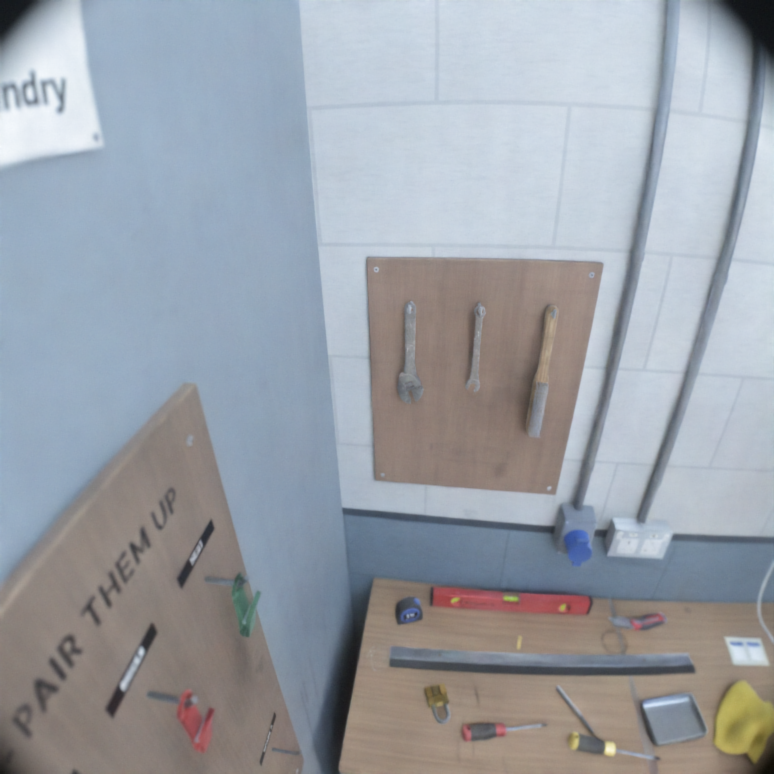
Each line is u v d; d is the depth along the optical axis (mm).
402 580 1325
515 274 828
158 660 376
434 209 809
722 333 828
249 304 584
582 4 615
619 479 1034
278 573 741
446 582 1300
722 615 1147
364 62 707
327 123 763
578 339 869
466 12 649
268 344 654
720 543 1082
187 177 423
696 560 1122
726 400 894
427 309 887
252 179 568
